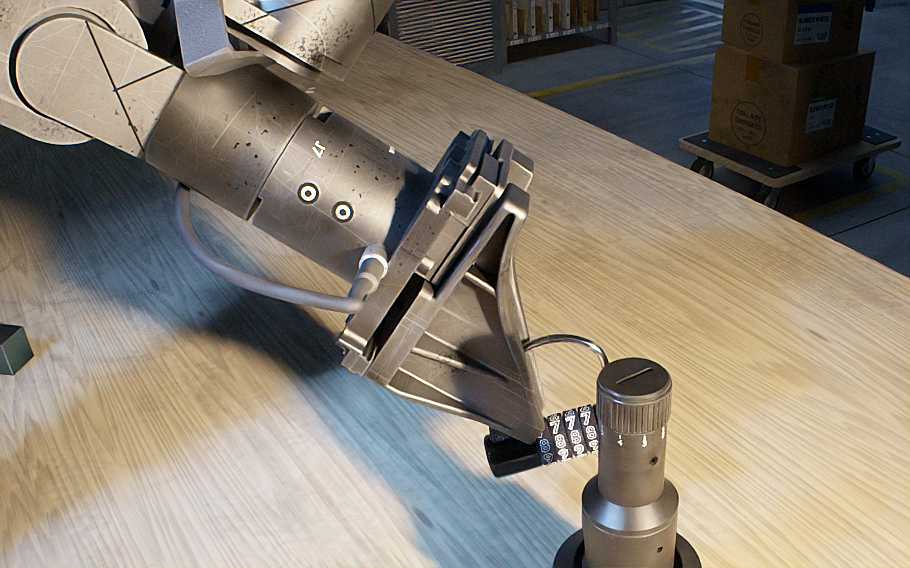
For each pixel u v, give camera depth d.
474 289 0.389
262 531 0.484
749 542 0.479
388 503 0.501
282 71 1.121
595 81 3.585
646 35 4.140
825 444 0.540
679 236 0.746
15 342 0.596
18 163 0.918
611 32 3.983
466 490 0.509
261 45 0.336
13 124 0.291
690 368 0.600
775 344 0.623
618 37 4.108
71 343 0.630
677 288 0.680
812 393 0.580
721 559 0.469
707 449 0.537
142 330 0.641
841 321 0.646
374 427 0.553
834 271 0.703
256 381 0.590
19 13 0.272
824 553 0.472
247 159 0.343
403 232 0.364
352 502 0.502
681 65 3.767
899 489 0.510
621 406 0.328
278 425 0.554
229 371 0.599
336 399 0.575
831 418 0.560
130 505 0.499
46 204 0.825
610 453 0.345
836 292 0.678
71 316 0.659
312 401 0.573
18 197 0.843
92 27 0.282
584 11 3.852
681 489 0.510
